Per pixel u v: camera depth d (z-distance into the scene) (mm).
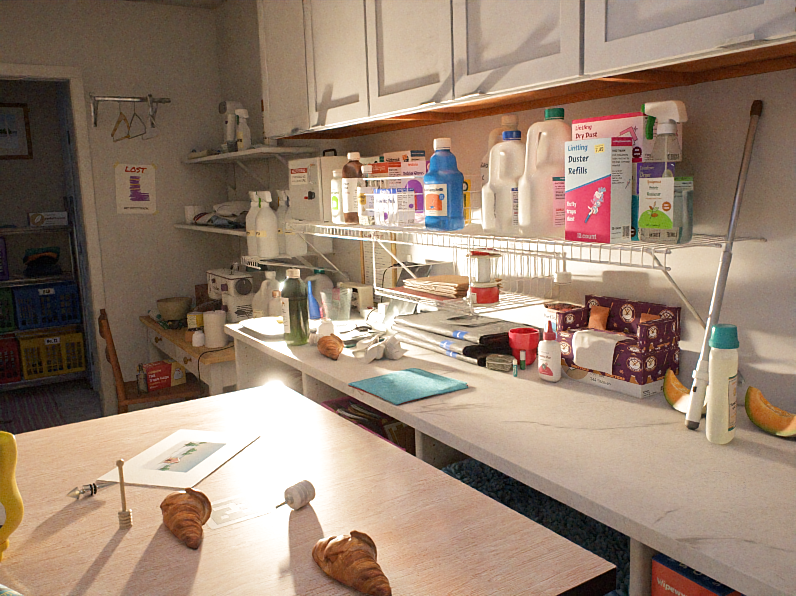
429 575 942
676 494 1089
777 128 1369
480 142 2142
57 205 5335
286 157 3402
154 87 3912
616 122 1434
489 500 1156
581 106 1785
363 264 2840
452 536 1043
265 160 3635
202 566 985
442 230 1890
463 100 1691
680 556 951
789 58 1316
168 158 3995
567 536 1301
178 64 3966
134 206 3924
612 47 1274
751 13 1050
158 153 3963
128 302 3968
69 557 1022
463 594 896
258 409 1674
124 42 3805
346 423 1554
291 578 947
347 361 1979
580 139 1519
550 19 1403
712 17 1103
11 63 3530
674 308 1577
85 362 5227
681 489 1105
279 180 3507
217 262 4211
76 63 3694
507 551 996
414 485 1224
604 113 1725
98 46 3740
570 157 1451
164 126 3964
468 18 1618
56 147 5288
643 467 1193
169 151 3993
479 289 1834
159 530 1094
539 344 1713
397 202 2050
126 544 1054
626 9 1246
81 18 3683
